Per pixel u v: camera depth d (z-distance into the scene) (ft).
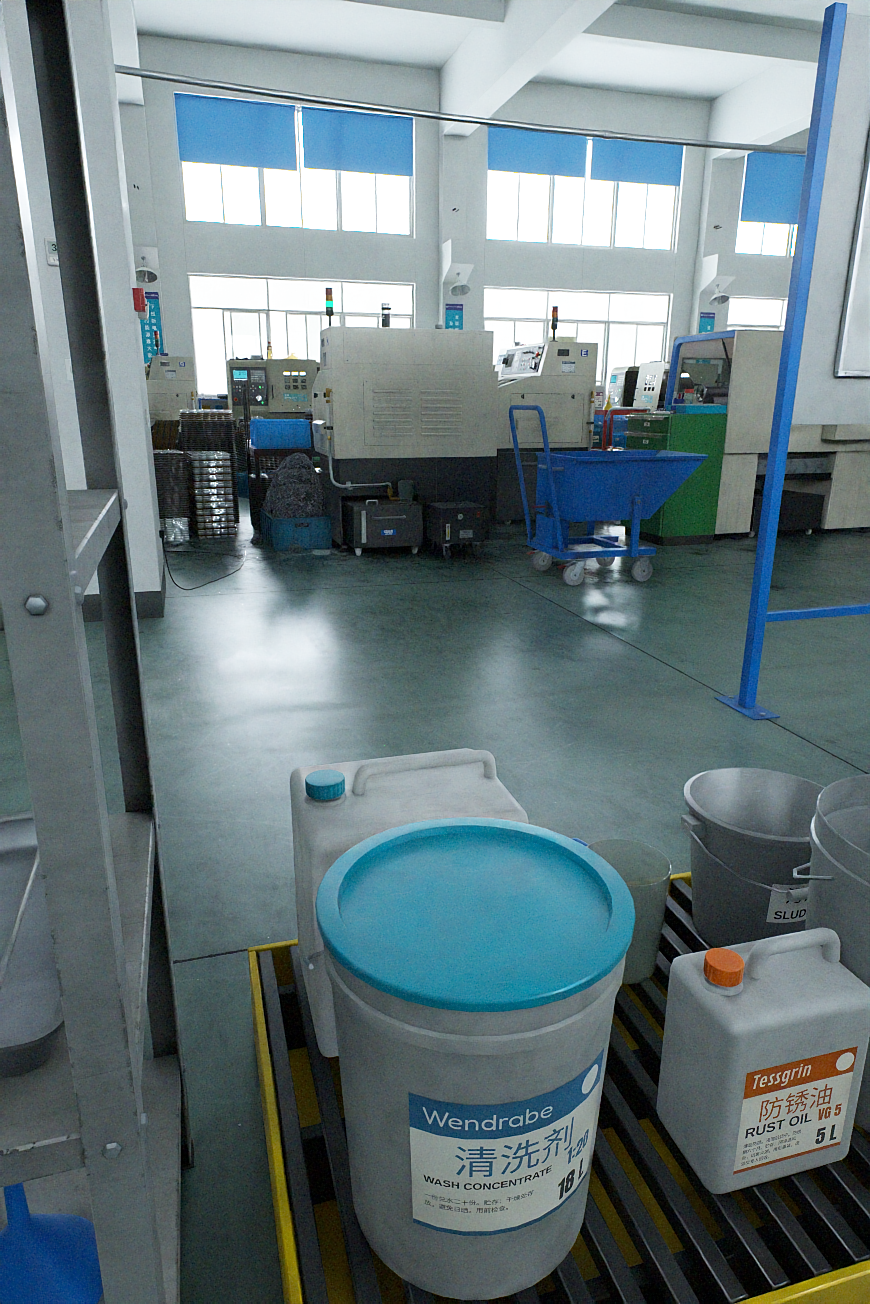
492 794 3.717
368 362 17.299
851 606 9.183
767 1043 2.853
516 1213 2.577
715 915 4.328
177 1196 2.995
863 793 3.720
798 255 7.832
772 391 19.173
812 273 7.872
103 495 2.713
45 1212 2.936
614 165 57.659
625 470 14.754
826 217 7.751
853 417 8.455
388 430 17.815
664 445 18.679
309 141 51.999
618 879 2.815
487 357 17.979
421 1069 2.399
